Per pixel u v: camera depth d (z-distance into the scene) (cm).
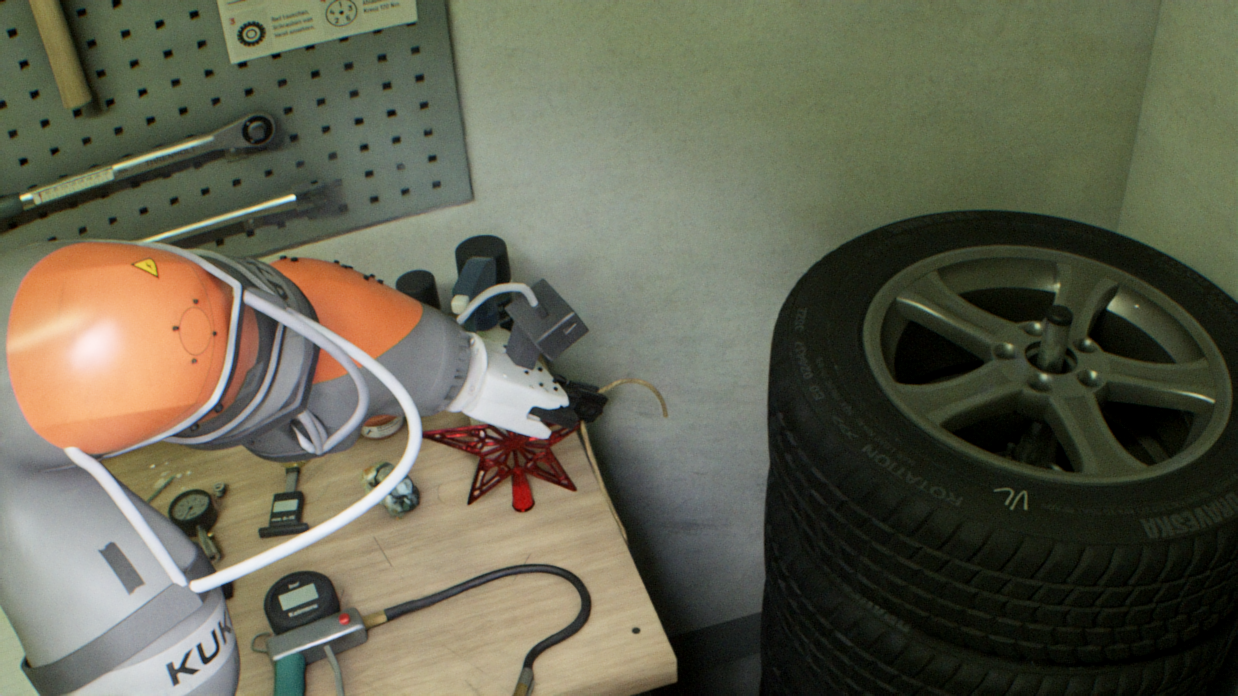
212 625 77.2
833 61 150.3
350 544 145.4
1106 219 185.8
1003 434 191.2
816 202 168.1
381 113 135.8
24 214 127.8
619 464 195.9
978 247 165.4
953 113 162.1
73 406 63.0
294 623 134.5
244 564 74.5
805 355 151.2
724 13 140.4
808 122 157.1
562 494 148.9
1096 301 160.8
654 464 198.4
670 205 161.4
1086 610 139.3
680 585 223.0
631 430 191.2
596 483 149.8
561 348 116.4
